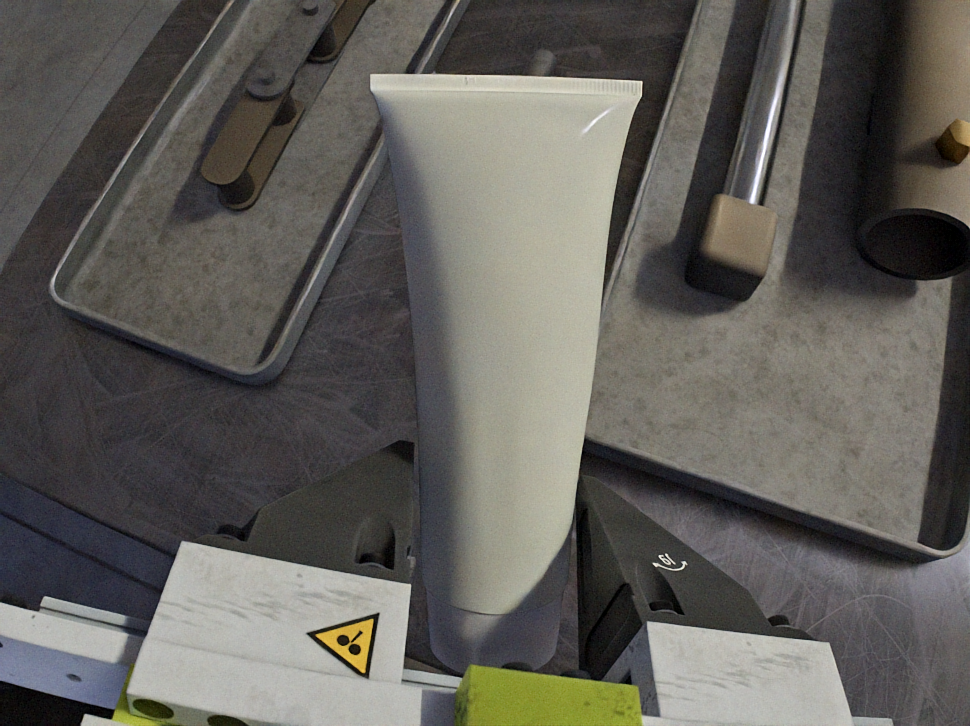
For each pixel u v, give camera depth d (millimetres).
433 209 166
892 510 409
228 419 443
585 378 180
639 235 476
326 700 113
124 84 542
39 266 486
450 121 163
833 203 483
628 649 145
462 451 174
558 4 556
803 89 518
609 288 434
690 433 429
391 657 122
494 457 172
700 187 488
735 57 530
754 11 547
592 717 110
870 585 398
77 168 514
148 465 434
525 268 164
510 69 533
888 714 372
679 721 124
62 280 462
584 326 175
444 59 538
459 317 168
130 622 130
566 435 178
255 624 121
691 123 508
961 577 396
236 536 138
